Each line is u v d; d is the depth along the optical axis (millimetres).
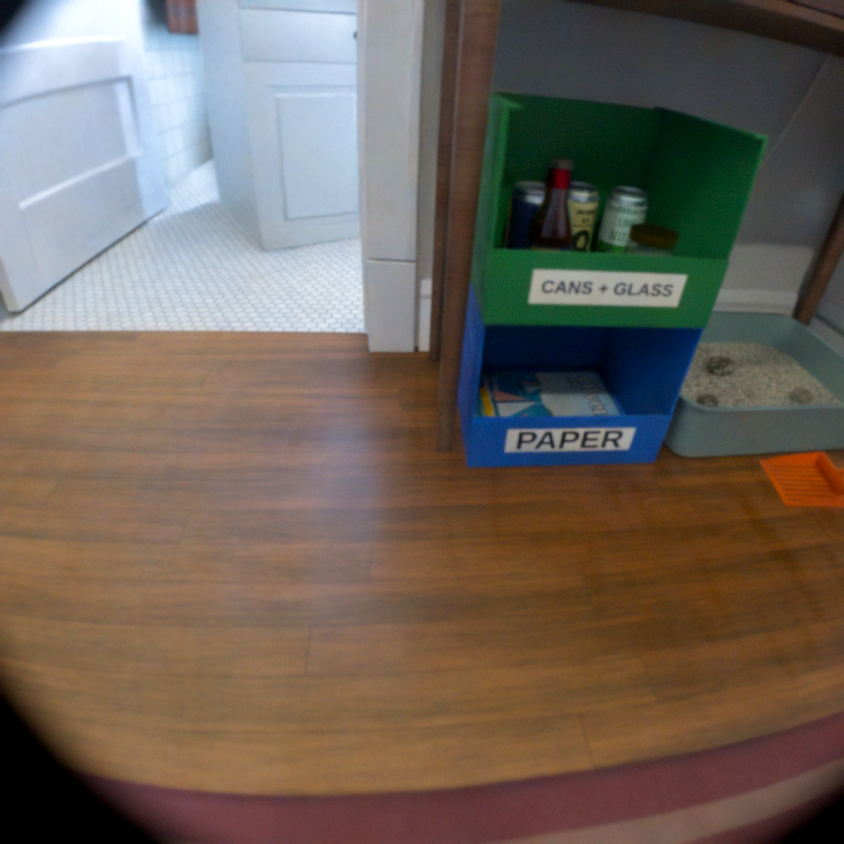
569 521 693
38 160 1060
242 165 1411
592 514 706
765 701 489
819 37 607
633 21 760
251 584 570
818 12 494
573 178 815
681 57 797
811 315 1058
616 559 644
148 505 649
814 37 619
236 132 1382
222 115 1488
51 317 1042
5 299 1013
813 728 454
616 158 803
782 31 636
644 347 837
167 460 723
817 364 982
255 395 873
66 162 1169
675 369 740
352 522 662
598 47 779
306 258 1420
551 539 664
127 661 472
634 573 627
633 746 451
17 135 973
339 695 476
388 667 505
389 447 790
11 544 563
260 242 1449
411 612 561
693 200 689
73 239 1216
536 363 1014
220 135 1578
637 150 799
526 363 1011
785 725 465
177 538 611
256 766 410
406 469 752
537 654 530
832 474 779
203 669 479
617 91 821
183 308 1120
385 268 927
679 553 657
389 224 891
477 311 670
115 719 421
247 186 1419
